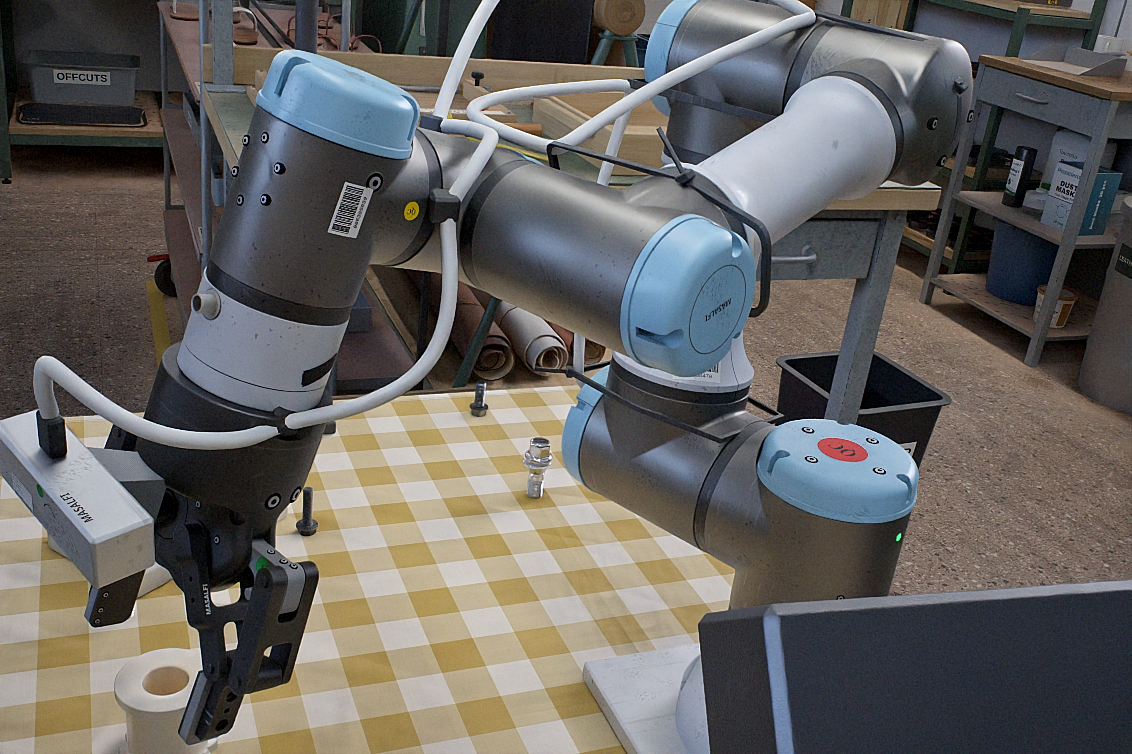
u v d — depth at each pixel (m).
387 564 0.870
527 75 2.043
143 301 3.162
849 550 0.617
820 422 0.672
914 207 1.764
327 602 0.818
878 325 1.880
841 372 1.923
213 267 0.458
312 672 0.747
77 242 3.531
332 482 0.972
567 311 0.460
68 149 4.479
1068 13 3.767
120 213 3.834
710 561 0.926
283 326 0.453
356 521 0.920
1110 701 0.159
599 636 0.818
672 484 0.676
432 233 0.483
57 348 2.825
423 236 0.481
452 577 0.864
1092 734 0.157
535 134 1.536
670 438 0.682
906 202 1.754
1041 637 0.158
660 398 0.675
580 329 0.464
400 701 0.732
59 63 4.491
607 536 0.943
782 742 0.145
